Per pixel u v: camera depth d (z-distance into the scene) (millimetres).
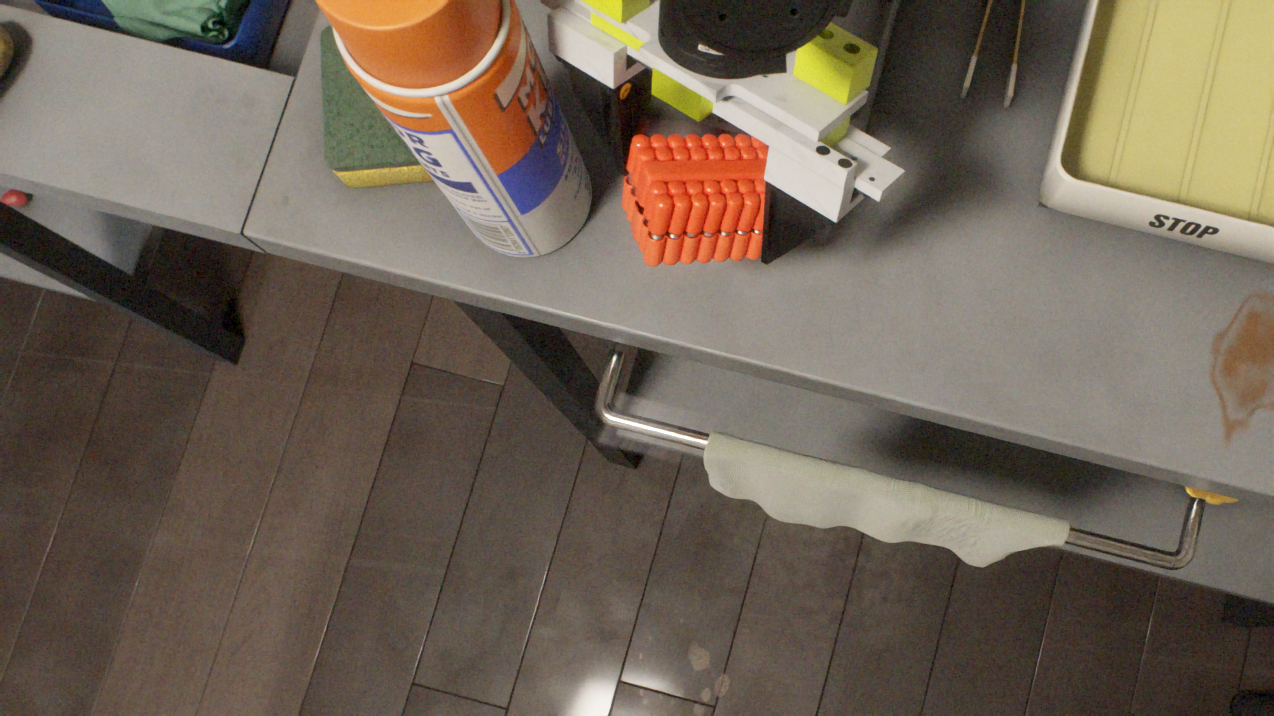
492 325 903
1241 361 677
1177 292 684
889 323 683
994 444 1362
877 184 494
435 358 1611
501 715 1536
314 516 1578
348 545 1572
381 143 669
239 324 1620
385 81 491
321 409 1601
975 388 676
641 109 570
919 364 679
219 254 1636
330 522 1577
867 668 1541
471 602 1559
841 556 1564
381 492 1582
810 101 489
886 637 1547
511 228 642
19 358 1617
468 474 1585
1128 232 690
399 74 481
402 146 668
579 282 688
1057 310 683
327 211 696
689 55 482
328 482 1585
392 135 669
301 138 704
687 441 730
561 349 1044
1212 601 1550
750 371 700
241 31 856
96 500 1584
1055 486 1354
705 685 1540
